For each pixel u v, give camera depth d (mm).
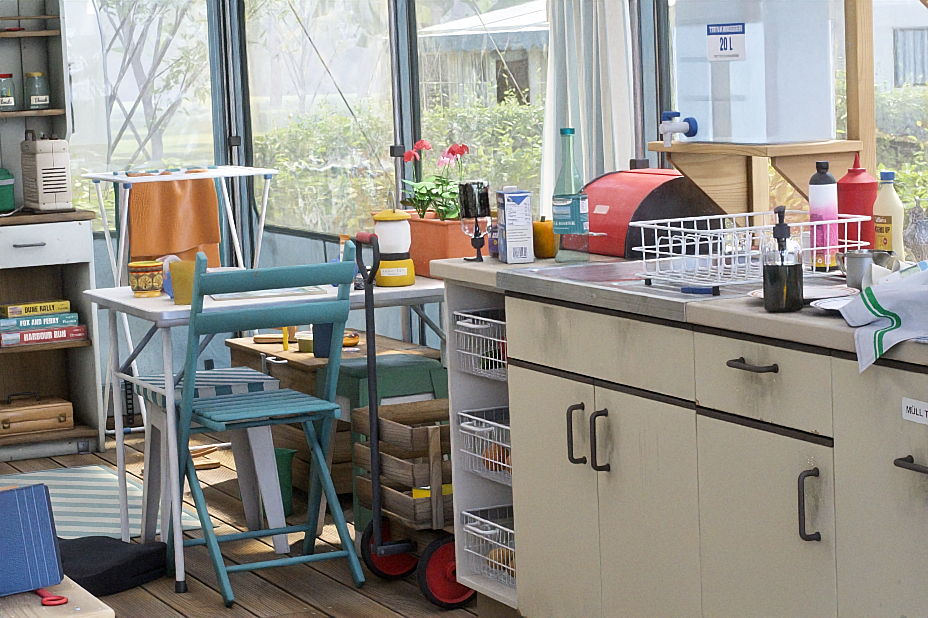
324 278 5693
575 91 5961
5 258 7752
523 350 4911
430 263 5280
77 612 2265
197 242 8104
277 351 7005
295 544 6350
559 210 5066
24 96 8131
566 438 4762
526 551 4983
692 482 4301
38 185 7816
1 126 8105
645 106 5759
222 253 8318
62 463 7786
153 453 6430
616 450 4566
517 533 5017
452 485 5362
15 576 2337
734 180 5129
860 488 3797
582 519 4727
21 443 7851
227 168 8220
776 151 4642
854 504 3817
